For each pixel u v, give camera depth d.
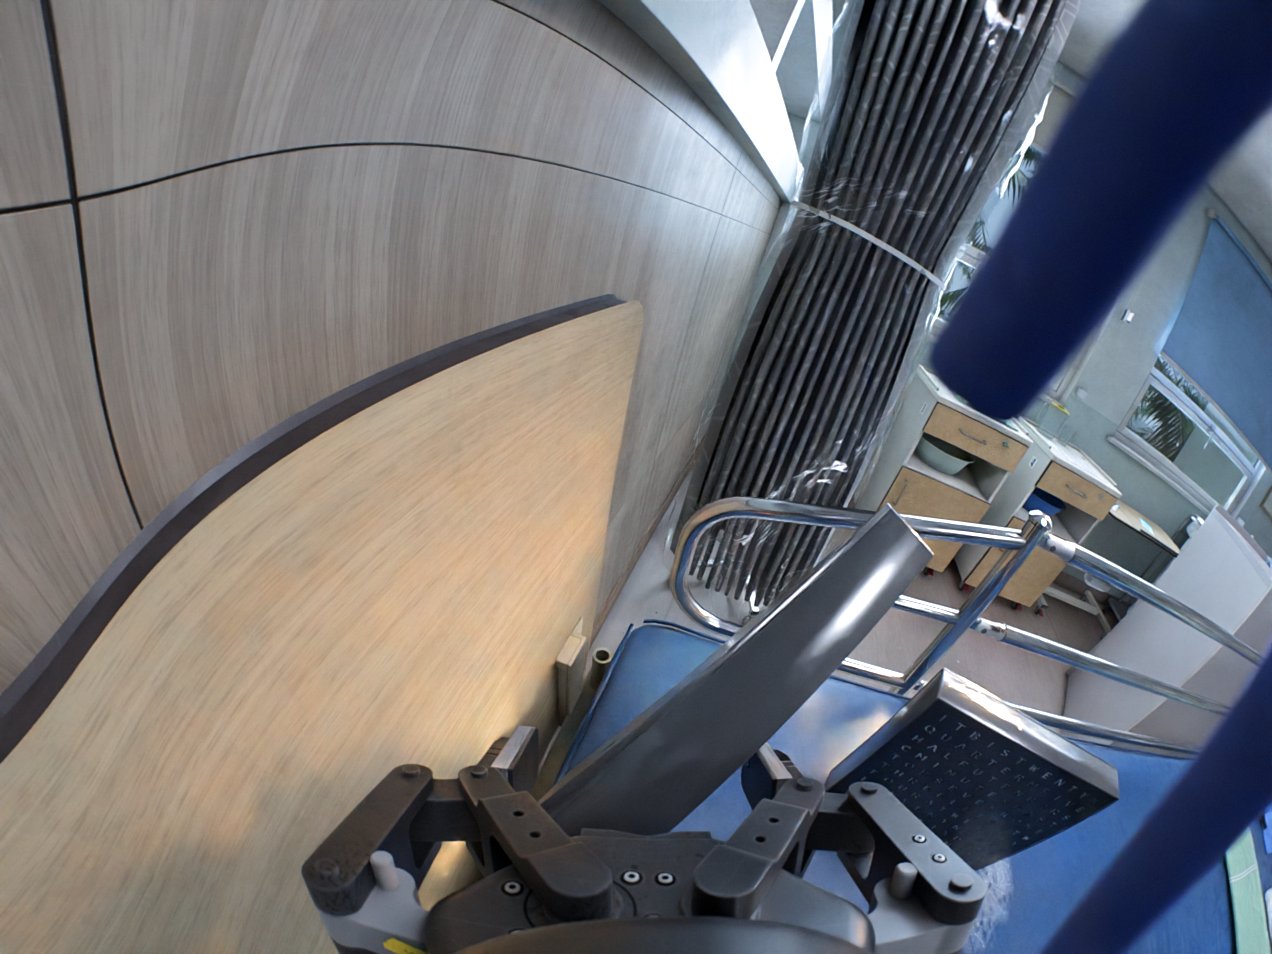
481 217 0.258
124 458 0.063
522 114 0.226
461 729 0.274
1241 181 0.663
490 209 0.262
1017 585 2.001
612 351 0.335
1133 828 0.420
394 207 0.179
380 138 0.135
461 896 0.056
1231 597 0.849
